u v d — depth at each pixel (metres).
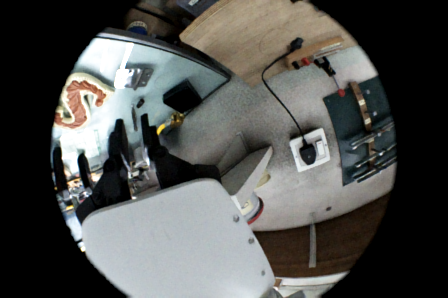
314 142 0.212
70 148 0.099
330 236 0.169
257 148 0.336
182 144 0.505
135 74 0.119
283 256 0.218
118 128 0.057
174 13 0.260
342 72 0.125
